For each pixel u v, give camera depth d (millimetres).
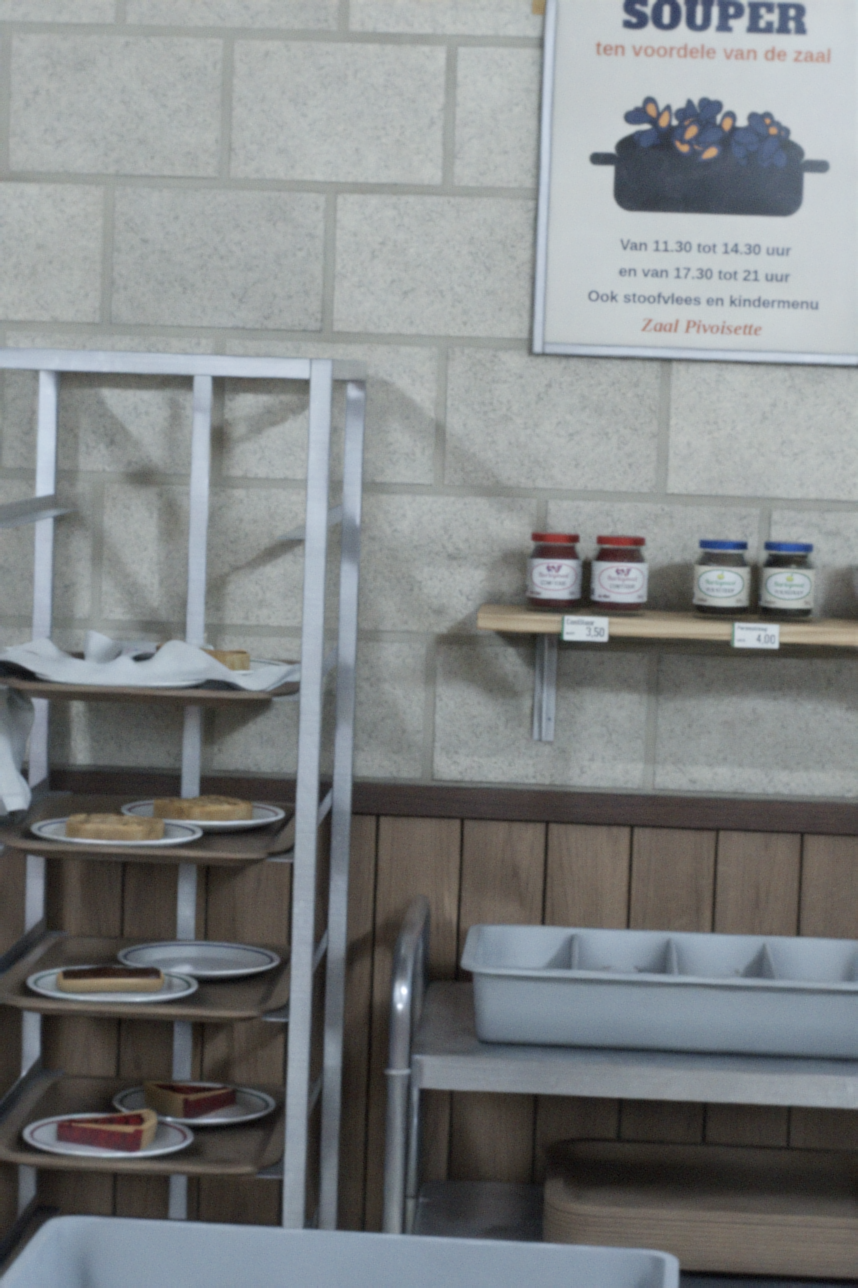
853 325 4263
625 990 3931
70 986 3912
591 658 4327
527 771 4344
